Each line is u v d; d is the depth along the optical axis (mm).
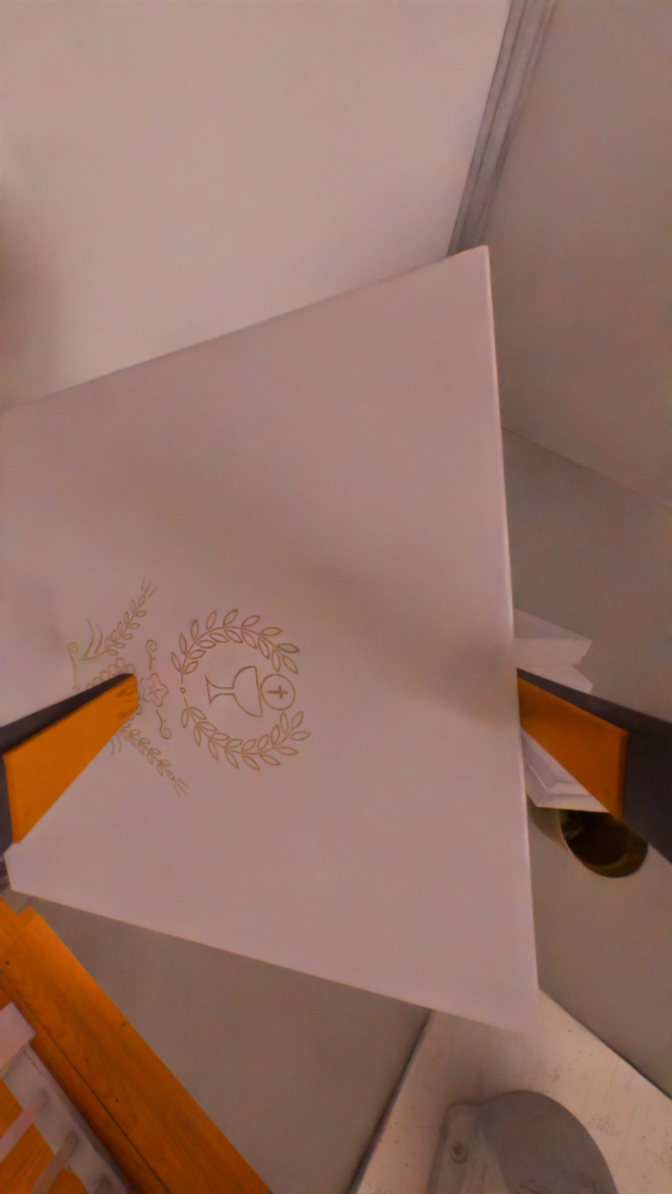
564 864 445
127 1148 883
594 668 532
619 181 404
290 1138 365
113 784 113
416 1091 367
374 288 72
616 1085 367
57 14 140
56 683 115
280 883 98
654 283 446
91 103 160
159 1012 401
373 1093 376
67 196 170
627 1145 352
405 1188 343
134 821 112
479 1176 329
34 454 106
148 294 223
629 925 423
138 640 102
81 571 106
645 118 366
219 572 91
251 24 191
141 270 213
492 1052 377
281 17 200
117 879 118
